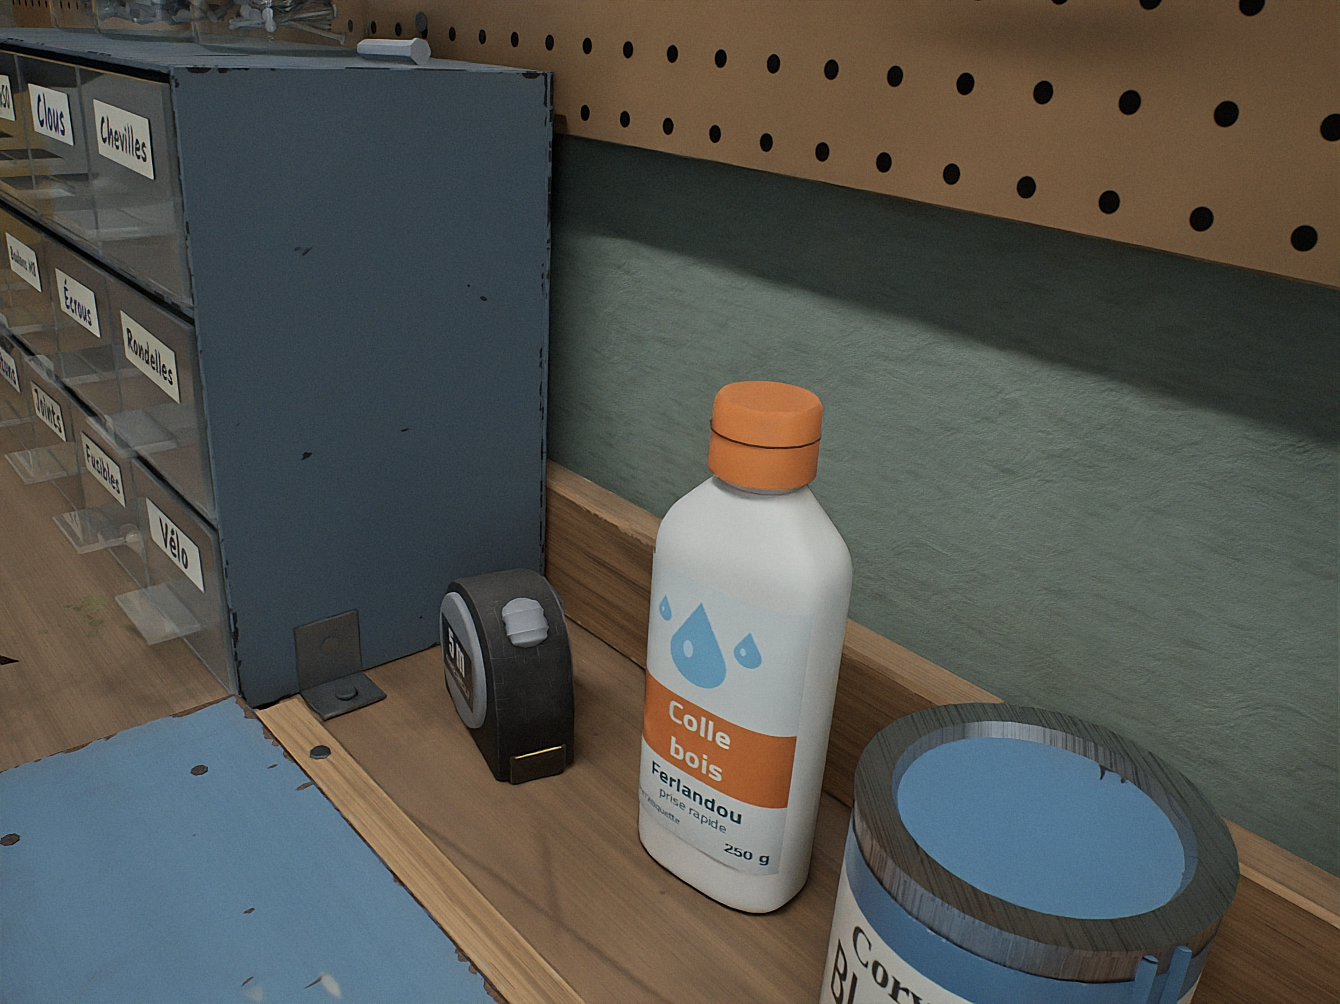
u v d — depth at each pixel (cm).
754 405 30.1
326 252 39.4
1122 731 34.9
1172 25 26.4
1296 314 28.2
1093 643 35.0
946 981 23.5
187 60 36.5
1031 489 35.5
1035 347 34.2
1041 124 29.6
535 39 45.0
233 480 40.0
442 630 43.6
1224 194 26.4
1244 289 29.0
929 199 32.8
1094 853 25.1
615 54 41.6
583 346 51.8
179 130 34.6
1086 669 35.4
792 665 31.3
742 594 31.2
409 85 39.3
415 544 46.6
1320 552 29.1
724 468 30.7
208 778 36.6
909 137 32.8
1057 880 24.2
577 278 50.9
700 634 32.6
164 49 43.5
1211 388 30.3
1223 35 25.6
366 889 32.5
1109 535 33.7
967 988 23.2
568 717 40.8
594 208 48.8
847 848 27.0
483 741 41.5
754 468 30.2
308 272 39.2
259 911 31.4
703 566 31.8
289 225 38.1
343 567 44.6
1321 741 30.2
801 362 41.7
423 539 46.8
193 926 30.7
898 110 32.9
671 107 40.0
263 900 31.8
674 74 39.5
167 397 52.7
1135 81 27.4
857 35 33.3
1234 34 25.4
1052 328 33.6
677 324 46.5
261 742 38.6
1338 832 30.4
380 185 39.9
